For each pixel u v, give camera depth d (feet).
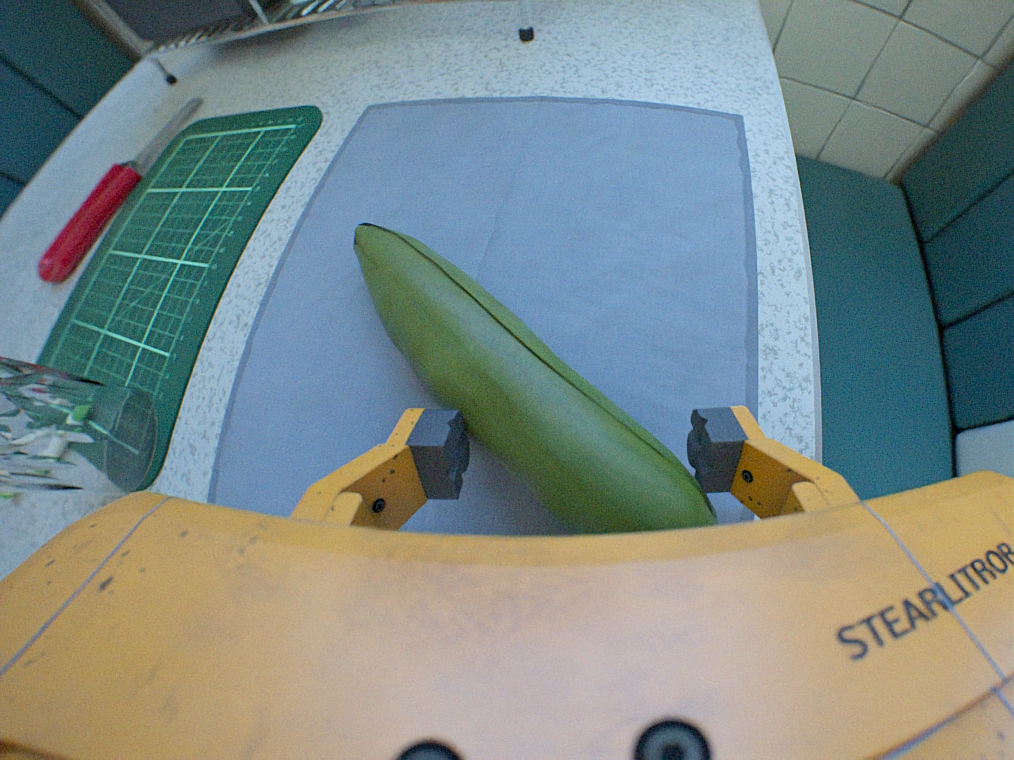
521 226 0.496
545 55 0.640
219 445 0.350
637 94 0.614
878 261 1.747
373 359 0.418
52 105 0.720
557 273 0.478
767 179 0.573
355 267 0.454
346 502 0.189
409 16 0.687
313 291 0.436
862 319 1.622
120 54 0.934
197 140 0.509
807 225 1.760
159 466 0.318
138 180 0.459
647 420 0.431
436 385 0.314
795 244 0.536
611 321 0.465
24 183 0.698
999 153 1.232
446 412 0.295
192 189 0.466
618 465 0.283
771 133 0.615
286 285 0.434
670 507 0.277
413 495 0.261
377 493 0.227
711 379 0.454
